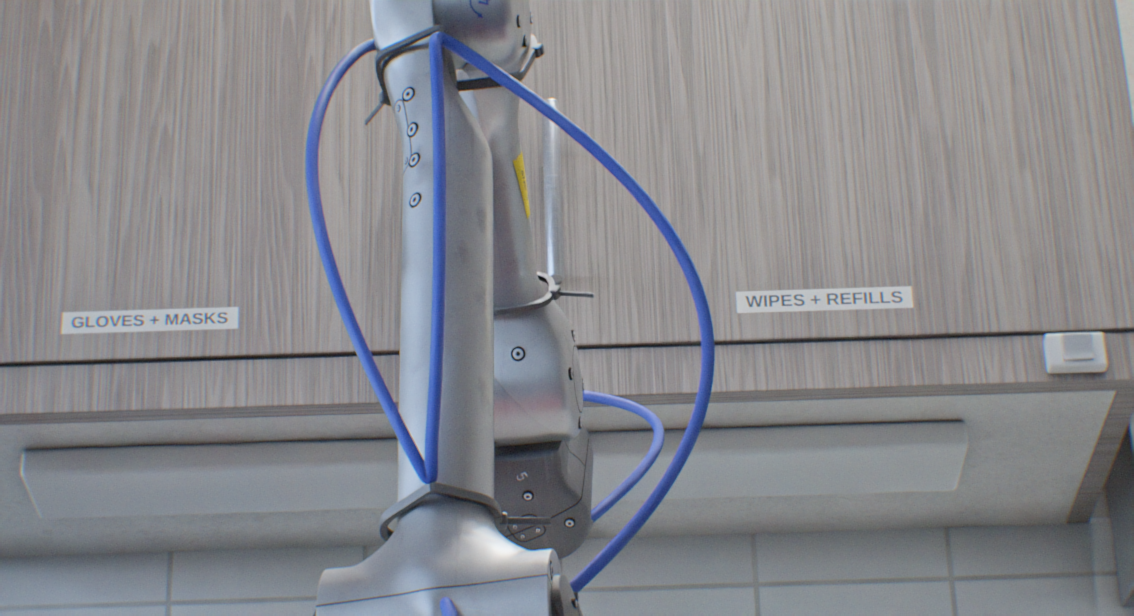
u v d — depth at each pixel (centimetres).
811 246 188.5
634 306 186.5
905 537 214.0
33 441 195.6
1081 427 198.8
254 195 190.8
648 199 134.1
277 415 184.9
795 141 192.4
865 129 192.8
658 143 192.4
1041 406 195.4
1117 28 196.5
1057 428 198.8
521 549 123.7
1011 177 190.9
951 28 196.6
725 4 197.7
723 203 190.1
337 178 191.4
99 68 195.7
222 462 195.7
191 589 212.5
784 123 193.1
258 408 183.8
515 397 149.2
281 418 193.4
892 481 200.8
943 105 193.6
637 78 194.9
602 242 188.8
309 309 186.6
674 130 192.9
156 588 212.6
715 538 214.1
